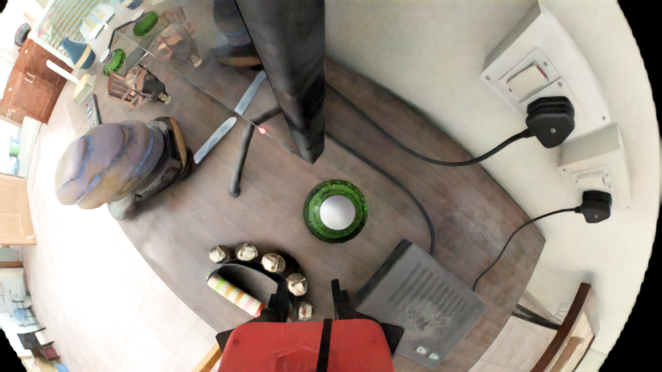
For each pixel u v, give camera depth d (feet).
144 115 1.053
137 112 1.062
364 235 0.896
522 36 0.261
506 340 2.078
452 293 0.706
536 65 0.268
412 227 0.889
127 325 2.474
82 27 1.870
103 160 0.579
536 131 0.363
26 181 3.322
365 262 0.877
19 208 2.416
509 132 0.636
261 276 0.888
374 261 0.876
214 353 1.737
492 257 0.832
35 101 2.527
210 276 0.820
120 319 2.493
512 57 0.330
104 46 1.255
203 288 0.886
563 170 0.393
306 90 0.283
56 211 2.952
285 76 0.223
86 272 2.667
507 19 0.312
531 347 1.875
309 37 0.195
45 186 3.125
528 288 1.848
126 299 2.570
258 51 0.197
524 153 0.636
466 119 0.793
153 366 2.309
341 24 0.797
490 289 0.801
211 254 0.827
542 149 0.528
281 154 0.968
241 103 0.520
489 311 0.776
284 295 0.579
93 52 1.181
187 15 0.191
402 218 0.898
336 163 0.950
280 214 0.927
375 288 0.739
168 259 0.914
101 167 0.576
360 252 0.885
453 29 0.485
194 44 0.287
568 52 0.171
